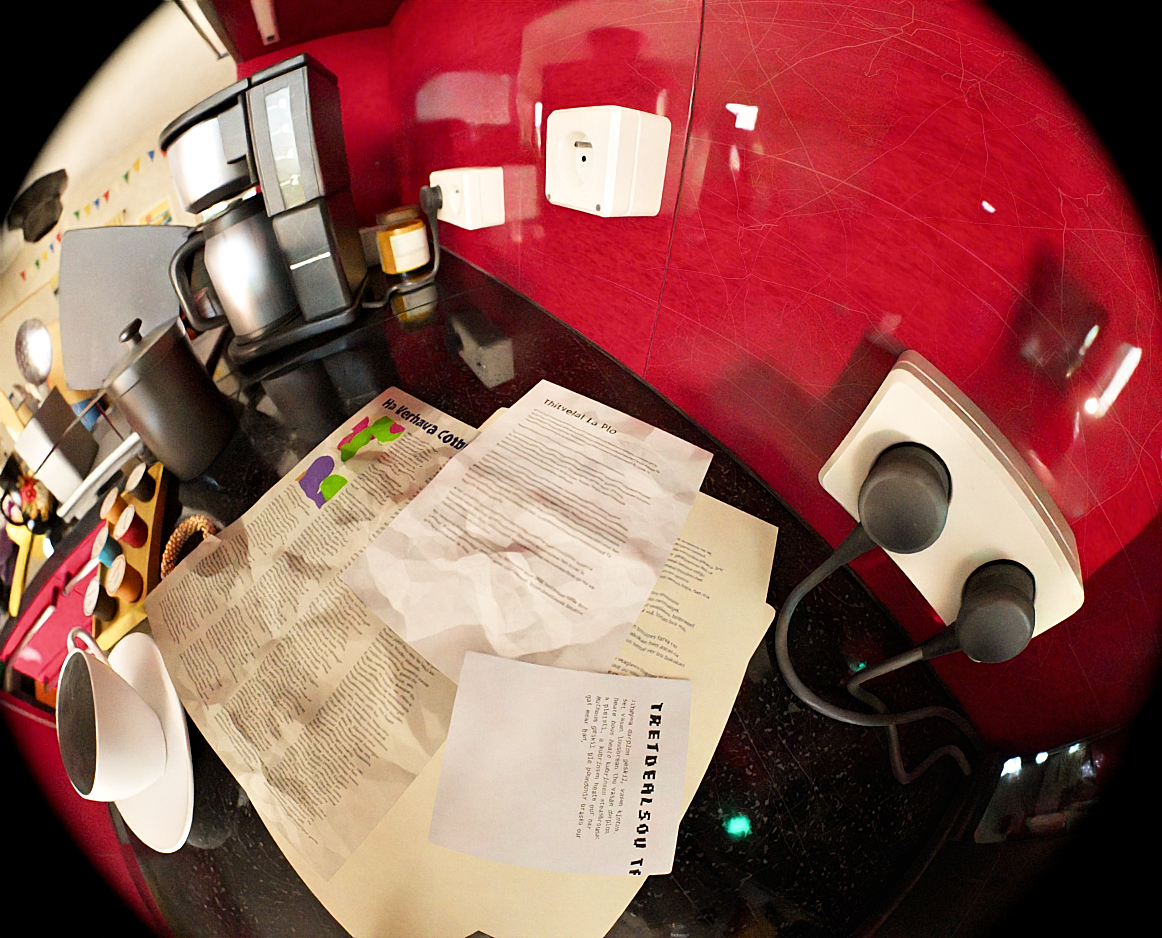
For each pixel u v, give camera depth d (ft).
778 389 0.608
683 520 0.668
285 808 0.259
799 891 0.206
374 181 1.886
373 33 0.844
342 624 0.492
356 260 1.124
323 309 1.011
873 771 0.329
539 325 1.123
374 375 0.934
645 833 0.323
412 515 0.640
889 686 0.431
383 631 0.495
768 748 0.399
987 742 0.251
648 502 0.691
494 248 1.281
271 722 0.350
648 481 0.725
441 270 1.500
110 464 0.625
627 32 0.338
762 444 0.701
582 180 0.608
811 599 0.565
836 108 0.224
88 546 0.518
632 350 0.924
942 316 0.281
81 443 0.513
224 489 0.642
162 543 0.507
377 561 0.573
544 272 1.082
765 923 0.175
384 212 1.264
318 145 0.584
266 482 0.669
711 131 0.409
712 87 0.340
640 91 0.440
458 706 0.434
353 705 0.410
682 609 0.555
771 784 0.358
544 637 0.518
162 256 0.552
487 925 0.202
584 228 0.822
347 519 0.628
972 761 0.237
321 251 0.851
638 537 0.637
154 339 0.404
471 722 0.423
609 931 0.206
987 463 0.218
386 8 0.605
